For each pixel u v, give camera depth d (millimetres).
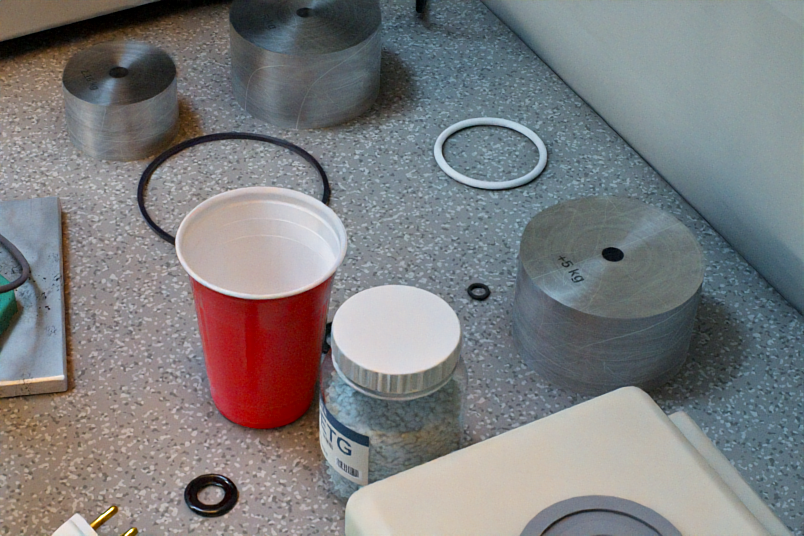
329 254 917
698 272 961
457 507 726
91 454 929
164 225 1081
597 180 1129
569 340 952
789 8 955
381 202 1105
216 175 1122
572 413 772
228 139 1153
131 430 943
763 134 1017
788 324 1026
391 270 1053
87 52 1146
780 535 763
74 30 1251
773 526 767
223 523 894
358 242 1073
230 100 1188
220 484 912
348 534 739
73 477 915
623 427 765
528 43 1255
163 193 1106
